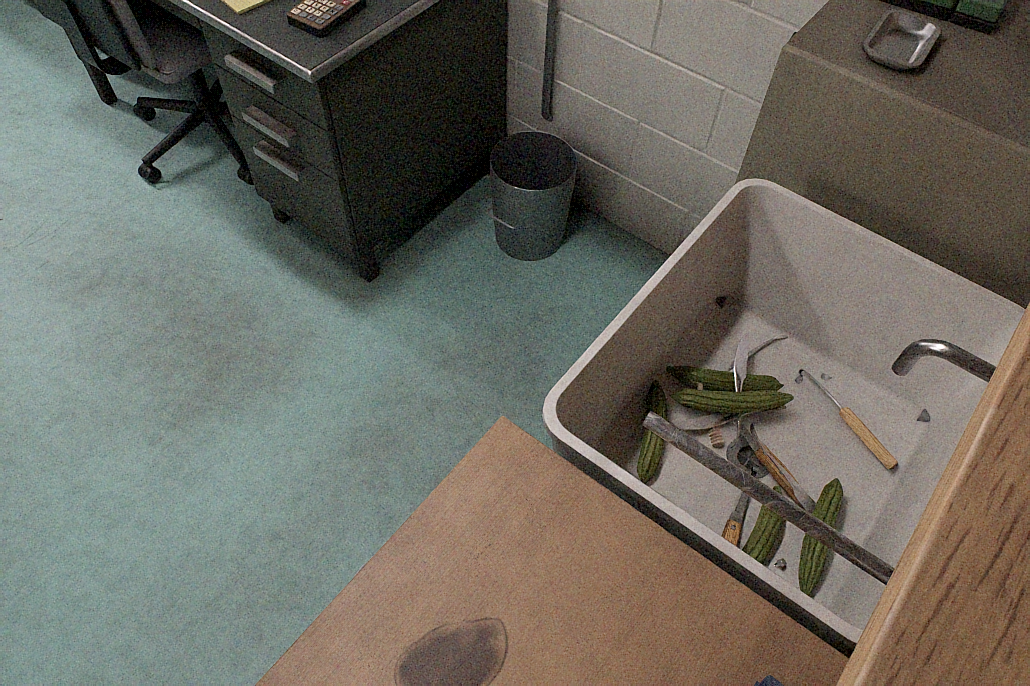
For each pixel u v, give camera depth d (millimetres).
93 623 1685
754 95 1793
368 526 1827
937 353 881
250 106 1908
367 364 2085
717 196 2062
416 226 2375
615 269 2299
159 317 2153
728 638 821
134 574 1748
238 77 1872
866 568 568
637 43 1904
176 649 1659
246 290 2216
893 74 1188
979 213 1192
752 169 1408
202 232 2336
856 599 1037
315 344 2117
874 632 197
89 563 1759
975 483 215
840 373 1365
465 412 2009
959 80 1184
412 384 2053
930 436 1244
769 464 1242
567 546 873
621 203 2316
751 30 1693
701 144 1983
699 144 1987
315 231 2168
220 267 2261
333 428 1972
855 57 1210
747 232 1315
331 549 1793
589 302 2226
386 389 2042
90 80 2726
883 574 563
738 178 1441
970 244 1235
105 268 2247
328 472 1903
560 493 909
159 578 1744
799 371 1356
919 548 206
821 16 1271
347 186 1924
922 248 1294
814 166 1322
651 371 1326
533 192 2058
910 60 1205
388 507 1855
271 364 2076
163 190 2431
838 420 1311
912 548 213
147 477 1882
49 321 2135
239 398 2014
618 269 2299
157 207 2389
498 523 886
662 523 973
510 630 819
